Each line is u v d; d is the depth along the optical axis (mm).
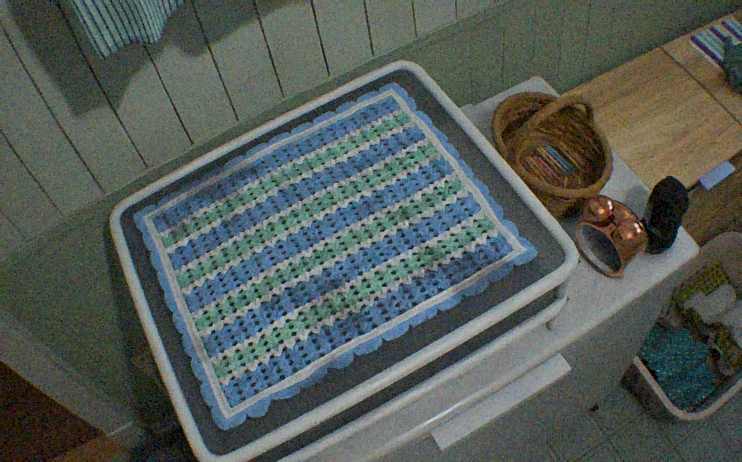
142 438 1720
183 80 985
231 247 903
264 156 983
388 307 829
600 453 1696
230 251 900
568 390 1313
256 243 901
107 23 538
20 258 1036
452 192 910
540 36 1344
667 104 1458
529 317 925
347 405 771
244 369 810
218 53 982
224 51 985
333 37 1079
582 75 1535
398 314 823
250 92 1078
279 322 834
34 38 771
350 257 874
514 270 844
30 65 799
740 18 1614
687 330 1736
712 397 1597
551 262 843
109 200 1067
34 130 885
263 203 937
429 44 1190
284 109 1132
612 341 1194
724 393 1478
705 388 1661
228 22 947
